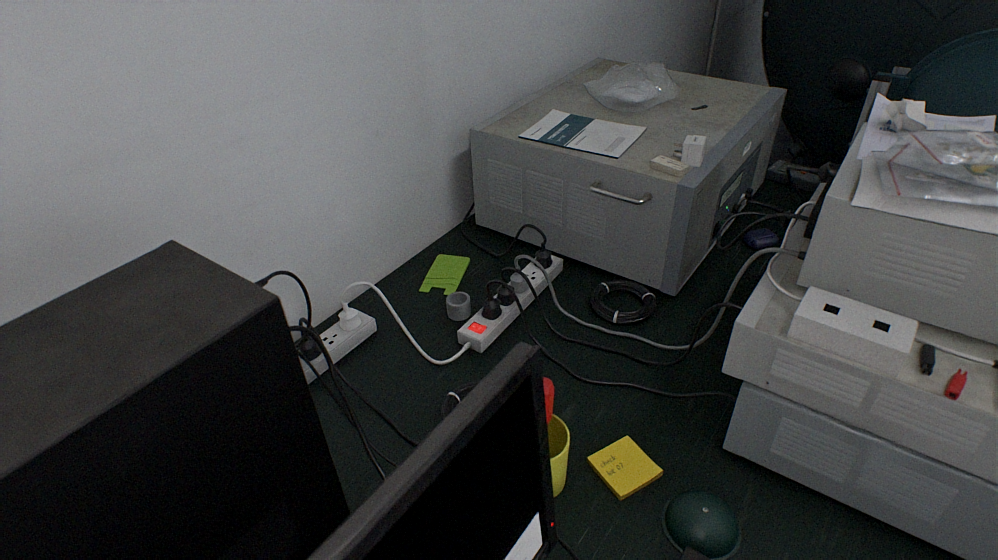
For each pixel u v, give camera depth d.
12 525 0.421
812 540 0.761
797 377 0.724
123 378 0.472
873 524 0.775
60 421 0.439
